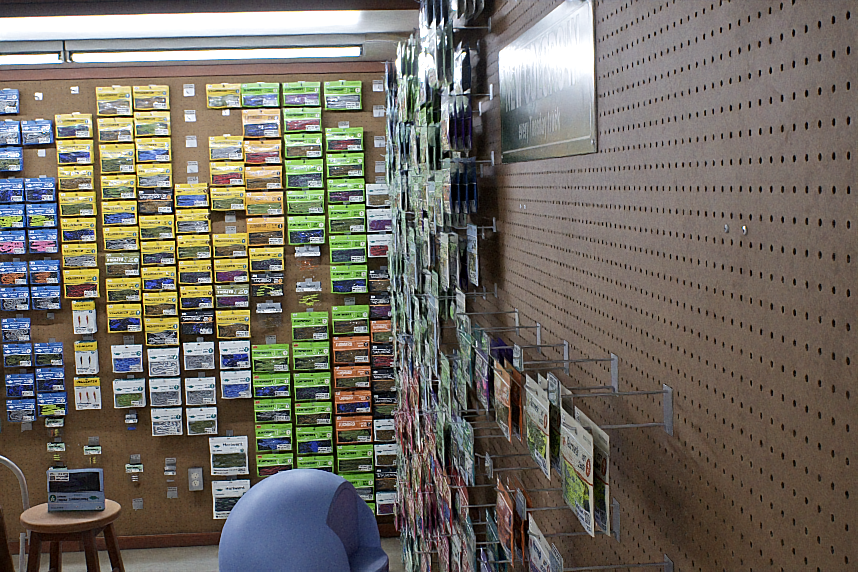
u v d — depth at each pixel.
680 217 1.275
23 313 5.840
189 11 3.798
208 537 6.003
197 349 5.850
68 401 5.896
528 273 2.276
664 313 1.350
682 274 1.276
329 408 5.931
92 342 5.799
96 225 5.833
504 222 2.564
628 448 1.540
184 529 6.000
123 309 5.797
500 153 2.587
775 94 0.991
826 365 0.908
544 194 2.077
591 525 1.268
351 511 3.196
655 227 1.375
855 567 0.867
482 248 2.952
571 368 1.894
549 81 1.971
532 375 2.271
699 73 1.192
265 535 2.965
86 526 3.797
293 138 5.794
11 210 5.710
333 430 6.021
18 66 5.606
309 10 3.830
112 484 5.950
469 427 2.189
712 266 1.174
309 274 5.942
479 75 2.890
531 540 1.667
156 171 5.750
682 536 1.308
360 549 3.241
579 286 1.810
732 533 1.140
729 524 1.148
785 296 0.986
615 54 1.534
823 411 0.916
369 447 5.967
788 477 0.992
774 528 1.028
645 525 1.466
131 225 5.847
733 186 1.104
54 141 5.781
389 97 4.998
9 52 4.703
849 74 0.849
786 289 0.983
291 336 5.961
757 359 1.057
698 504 1.246
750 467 1.084
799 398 0.963
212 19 4.262
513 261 2.457
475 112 2.993
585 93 1.701
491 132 2.716
